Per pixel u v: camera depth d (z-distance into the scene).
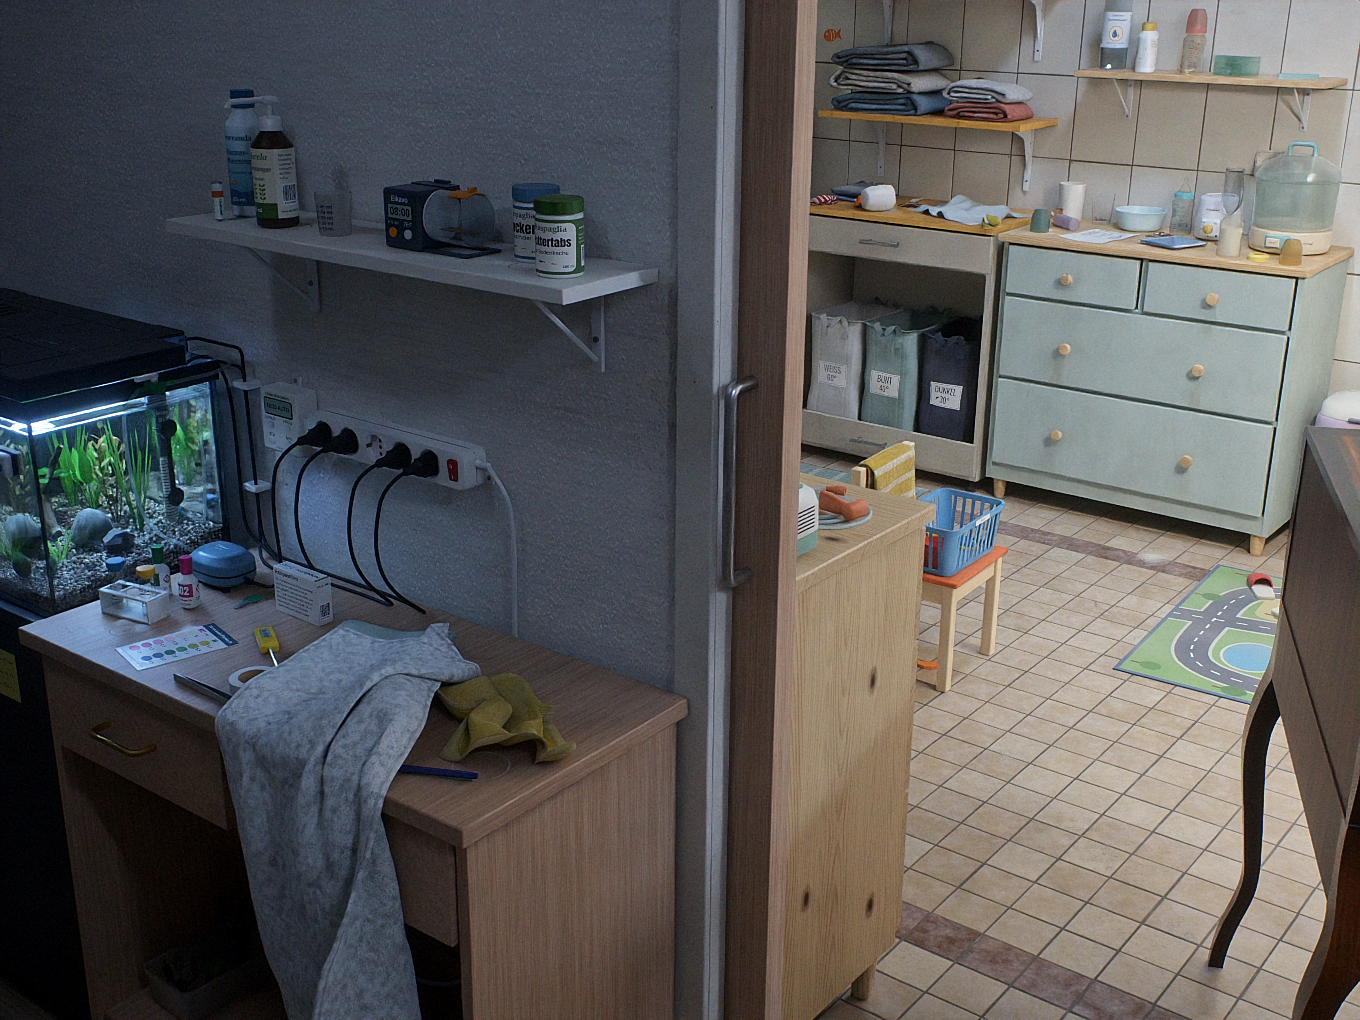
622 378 1.885
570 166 1.847
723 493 1.824
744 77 1.714
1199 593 4.234
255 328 2.298
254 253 2.088
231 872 2.477
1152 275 4.436
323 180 2.120
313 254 1.912
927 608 4.132
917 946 2.732
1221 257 4.330
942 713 3.563
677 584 1.903
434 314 2.057
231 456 2.420
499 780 1.740
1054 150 4.956
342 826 1.738
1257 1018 2.559
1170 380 4.485
